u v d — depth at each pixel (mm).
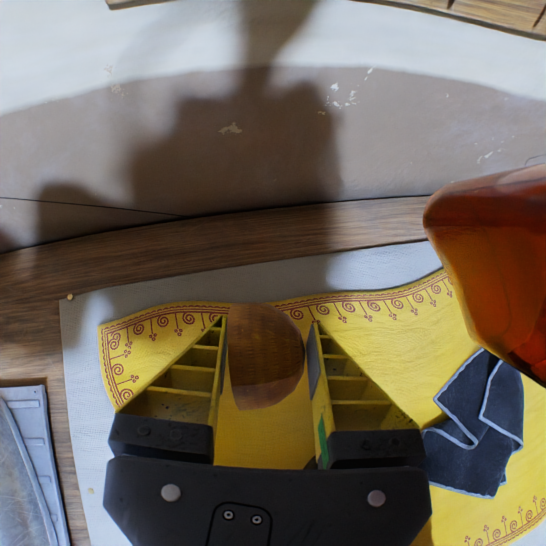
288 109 303
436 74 276
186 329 366
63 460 307
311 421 346
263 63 249
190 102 272
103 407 329
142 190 366
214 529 83
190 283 391
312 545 82
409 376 372
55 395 333
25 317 359
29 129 238
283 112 305
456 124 349
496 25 219
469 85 290
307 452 333
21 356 342
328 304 393
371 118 329
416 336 390
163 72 235
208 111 286
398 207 469
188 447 111
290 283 403
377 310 396
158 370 348
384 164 407
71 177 314
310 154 369
